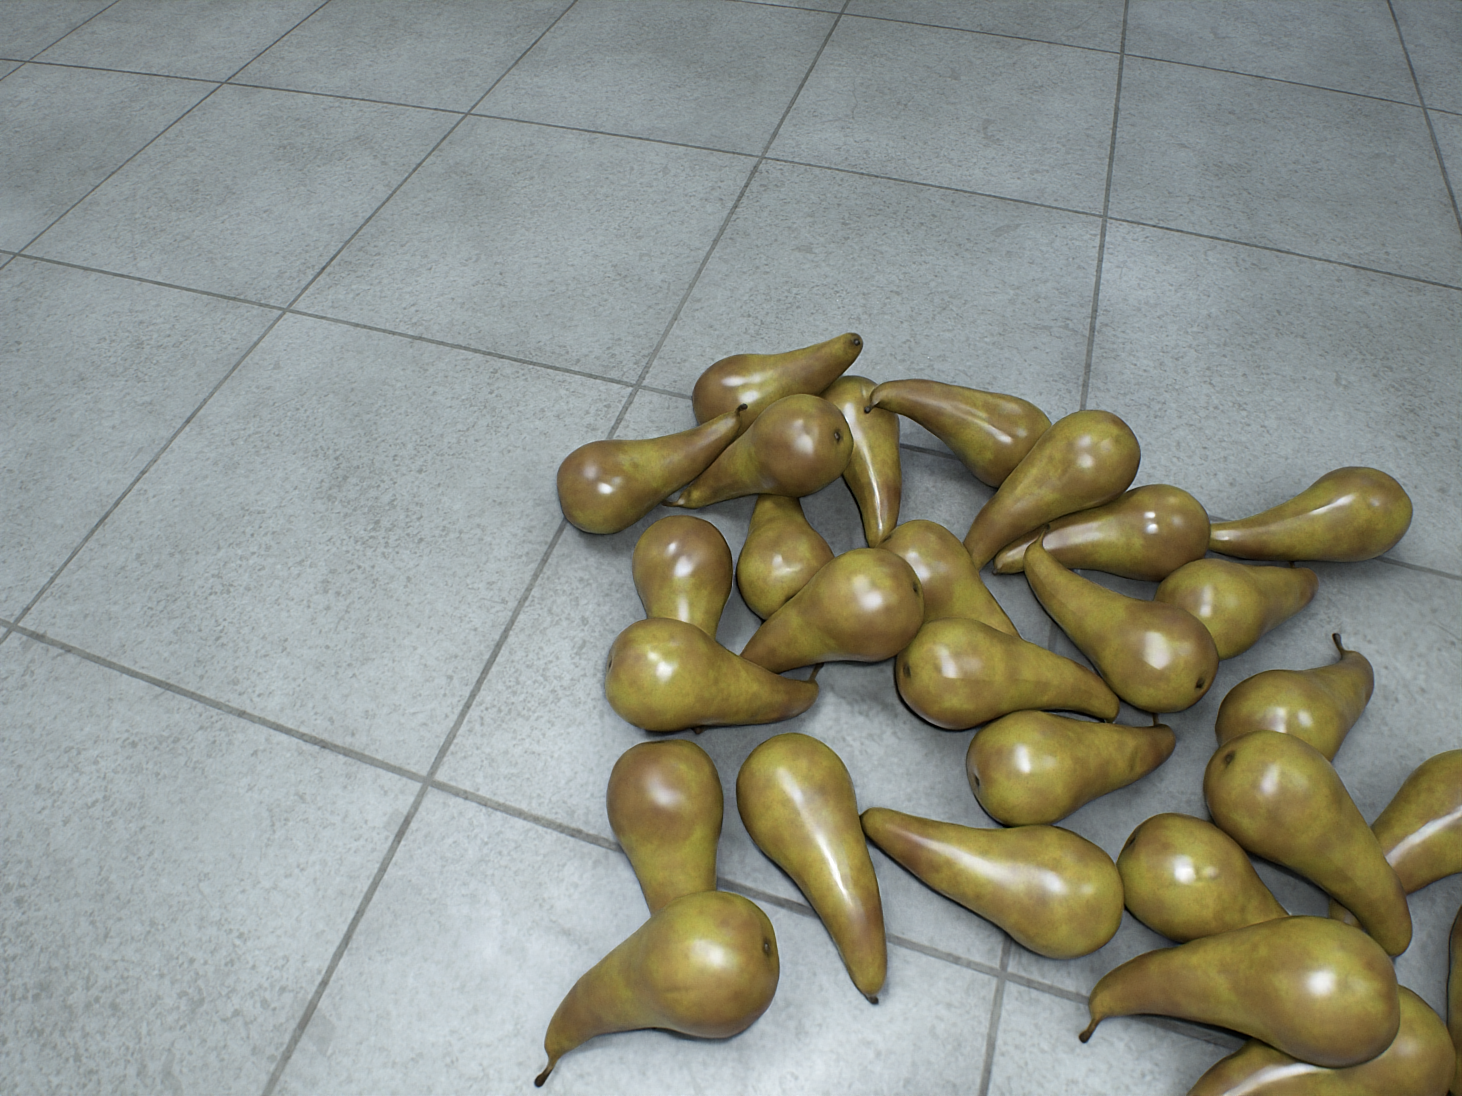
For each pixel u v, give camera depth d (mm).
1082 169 819
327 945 443
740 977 353
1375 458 609
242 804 487
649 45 980
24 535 603
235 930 448
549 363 684
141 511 612
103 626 557
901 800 480
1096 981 424
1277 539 534
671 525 514
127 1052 414
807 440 505
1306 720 435
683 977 353
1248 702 453
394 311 726
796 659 484
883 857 463
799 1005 423
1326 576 554
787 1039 414
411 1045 416
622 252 761
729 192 809
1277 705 442
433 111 912
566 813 481
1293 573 512
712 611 511
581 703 519
